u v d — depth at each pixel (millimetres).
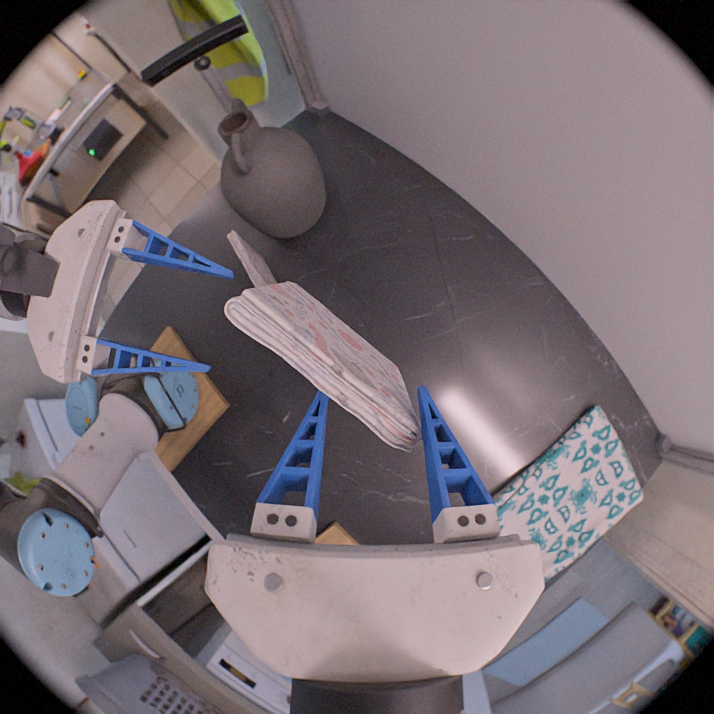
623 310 334
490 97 247
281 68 740
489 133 301
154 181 1626
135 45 348
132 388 292
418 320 479
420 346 476
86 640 536
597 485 409
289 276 510
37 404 737
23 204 1178
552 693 897
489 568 77
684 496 469
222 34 228
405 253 486
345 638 62
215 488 511
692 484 465
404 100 356
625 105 130
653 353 321
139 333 551
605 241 283
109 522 706
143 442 285
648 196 182
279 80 785
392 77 322
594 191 242
